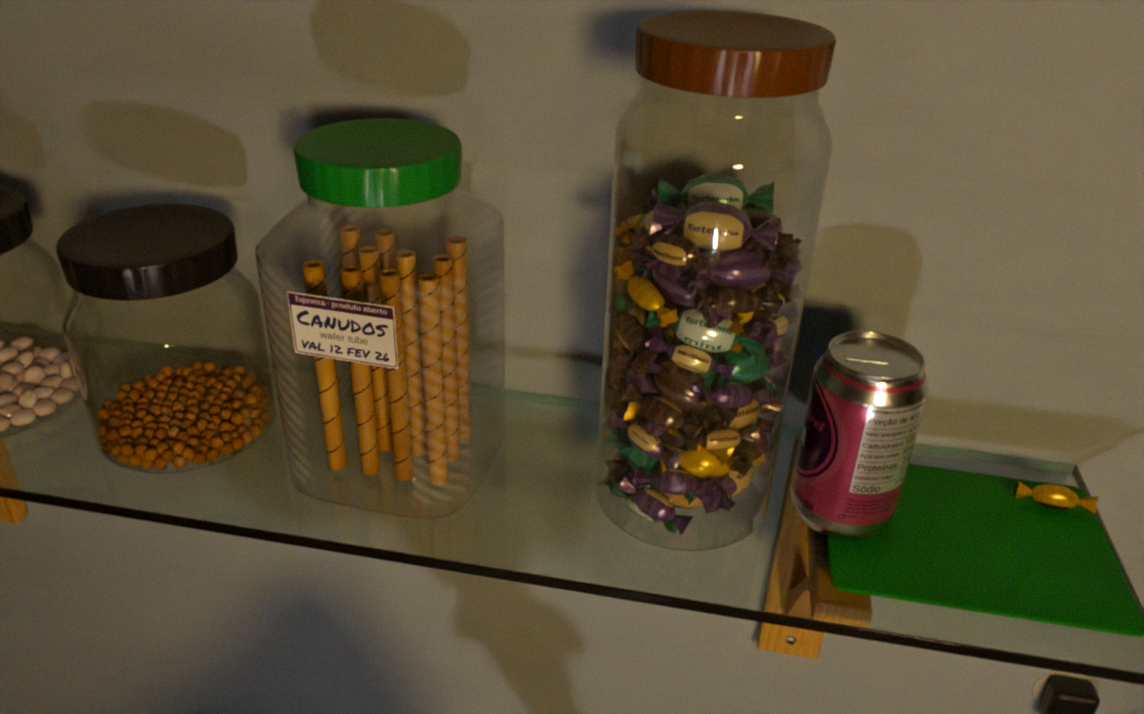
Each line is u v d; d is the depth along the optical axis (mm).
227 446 635
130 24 640
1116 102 543
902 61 555
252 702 1009
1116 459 659
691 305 511
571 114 611
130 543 916
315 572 884
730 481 575
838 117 578
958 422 669
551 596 838
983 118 562
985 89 553
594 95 601
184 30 635
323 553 869
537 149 628
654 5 566
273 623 935
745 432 548
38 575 971
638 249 532
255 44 630
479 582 847
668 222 498
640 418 571
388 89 627
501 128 625
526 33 590
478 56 604
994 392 651
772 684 839
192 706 1035
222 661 983
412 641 907
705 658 839
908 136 576
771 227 482
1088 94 544
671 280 502
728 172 610
